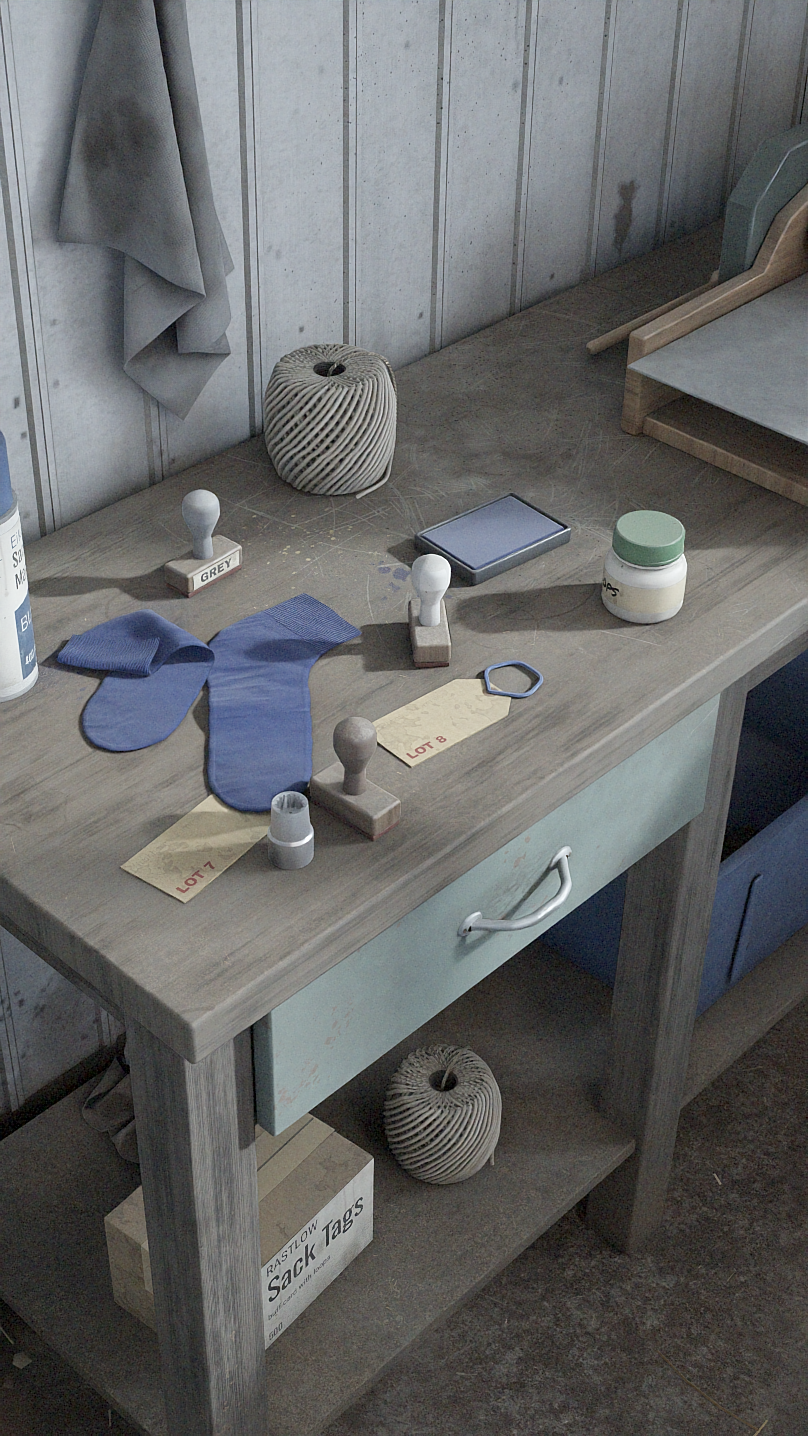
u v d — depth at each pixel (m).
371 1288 1.739
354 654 1.455
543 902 1.448
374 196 1.746
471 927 1.372
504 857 1.372
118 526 1.593
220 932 1.215
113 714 1.386
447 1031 1.991
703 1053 1.972
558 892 1.399
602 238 2.036
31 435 1.568
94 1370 1.667
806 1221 2.023
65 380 1.571
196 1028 1.154
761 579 1.545
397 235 1.793
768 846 1.912
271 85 1.593
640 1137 1.873
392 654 1.455
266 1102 1.292
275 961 1.195
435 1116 1.775
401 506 1.625
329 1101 1.914
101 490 1.657
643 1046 1.805
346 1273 1.751
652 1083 1.822
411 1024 1.380
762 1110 2.143
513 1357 1.887
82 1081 2.019
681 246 2.057
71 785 1.327
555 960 2.076
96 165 1.469
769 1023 2.014
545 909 1.384
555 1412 1.839
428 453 1.697
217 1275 1.368
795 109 2.198
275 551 1.567
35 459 1.582
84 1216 1.797
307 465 1.614
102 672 1.432
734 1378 1.872
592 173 1.972
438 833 1.293
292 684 1.418
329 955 1.229
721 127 2.108
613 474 1.673
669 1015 1.774
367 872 1.261
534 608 1.507
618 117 1.963
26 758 1.350
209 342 1.567
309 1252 1.678
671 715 1.436
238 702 1.395
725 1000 2.032
